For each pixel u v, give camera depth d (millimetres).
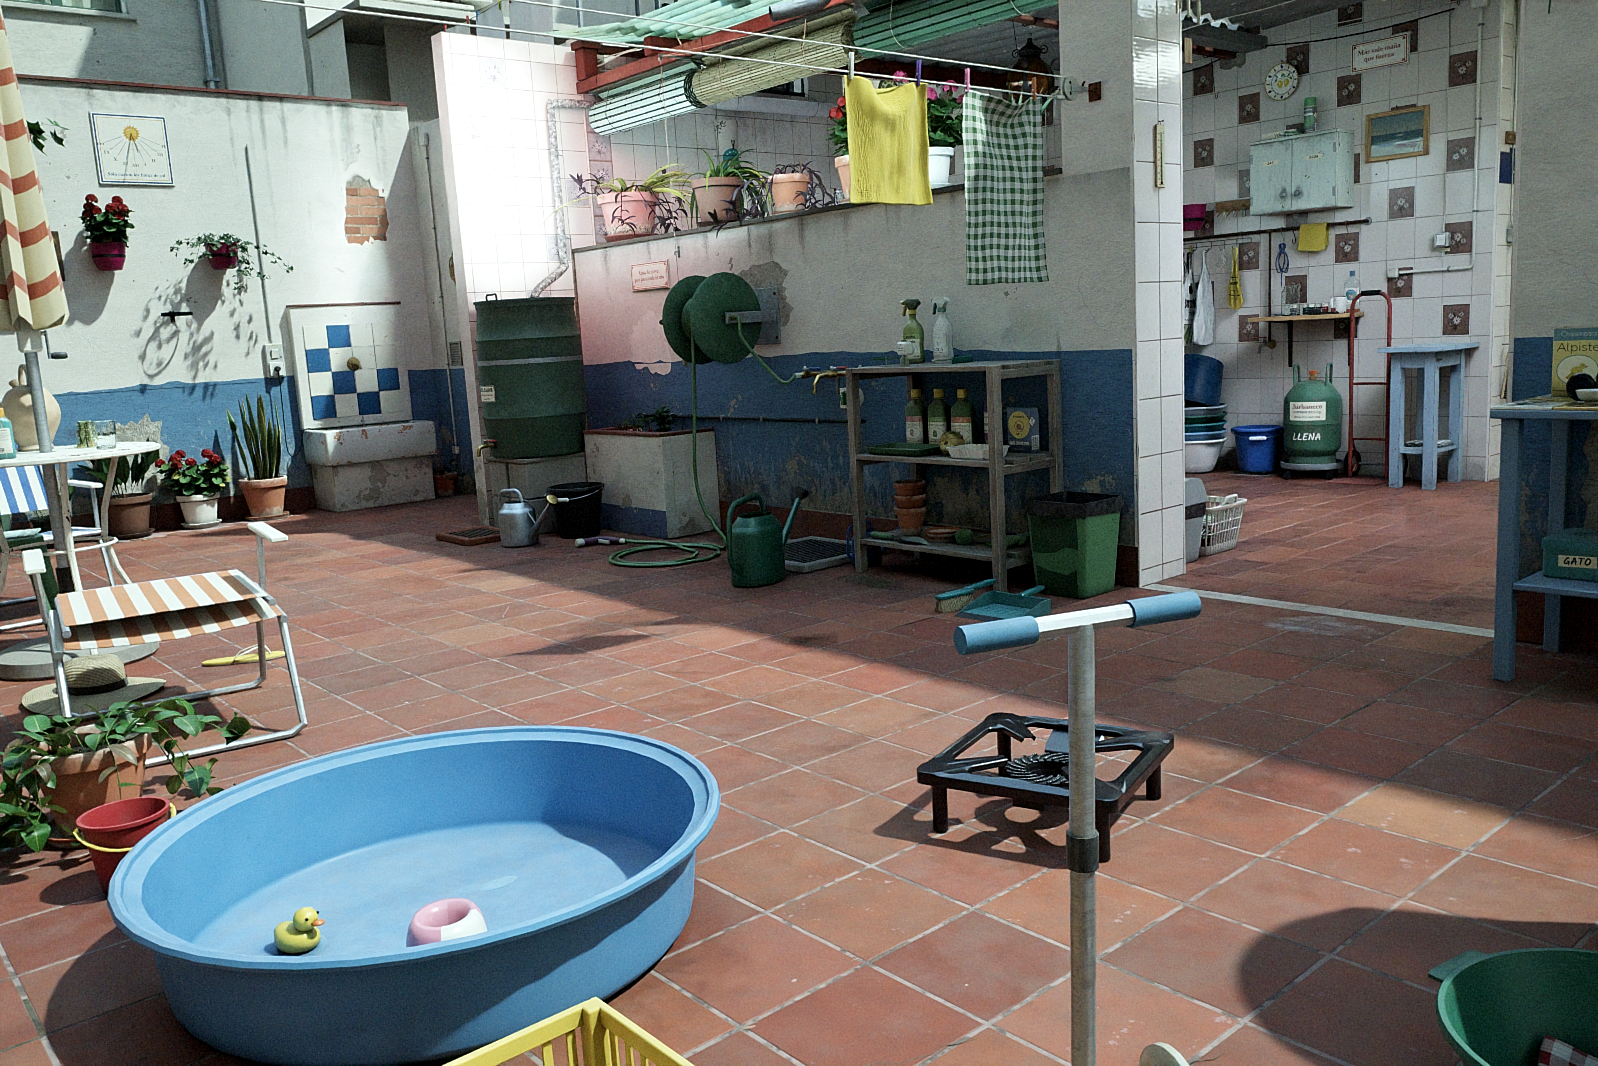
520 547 6100
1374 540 5058
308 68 9478
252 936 2137
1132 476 4396
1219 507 4891
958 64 7739
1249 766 2675
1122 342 4345
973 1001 1815
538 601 4800
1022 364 4411
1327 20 6709
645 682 3589
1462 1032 1501
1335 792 2504
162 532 7392
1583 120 3196
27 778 2707
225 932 2158
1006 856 2296
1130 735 2517
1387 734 2818
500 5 8090
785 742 2999
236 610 3393
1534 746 2693
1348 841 2276
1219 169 7309
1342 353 6917
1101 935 1985
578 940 1781
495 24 8170
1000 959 1929
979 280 3983
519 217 6772
